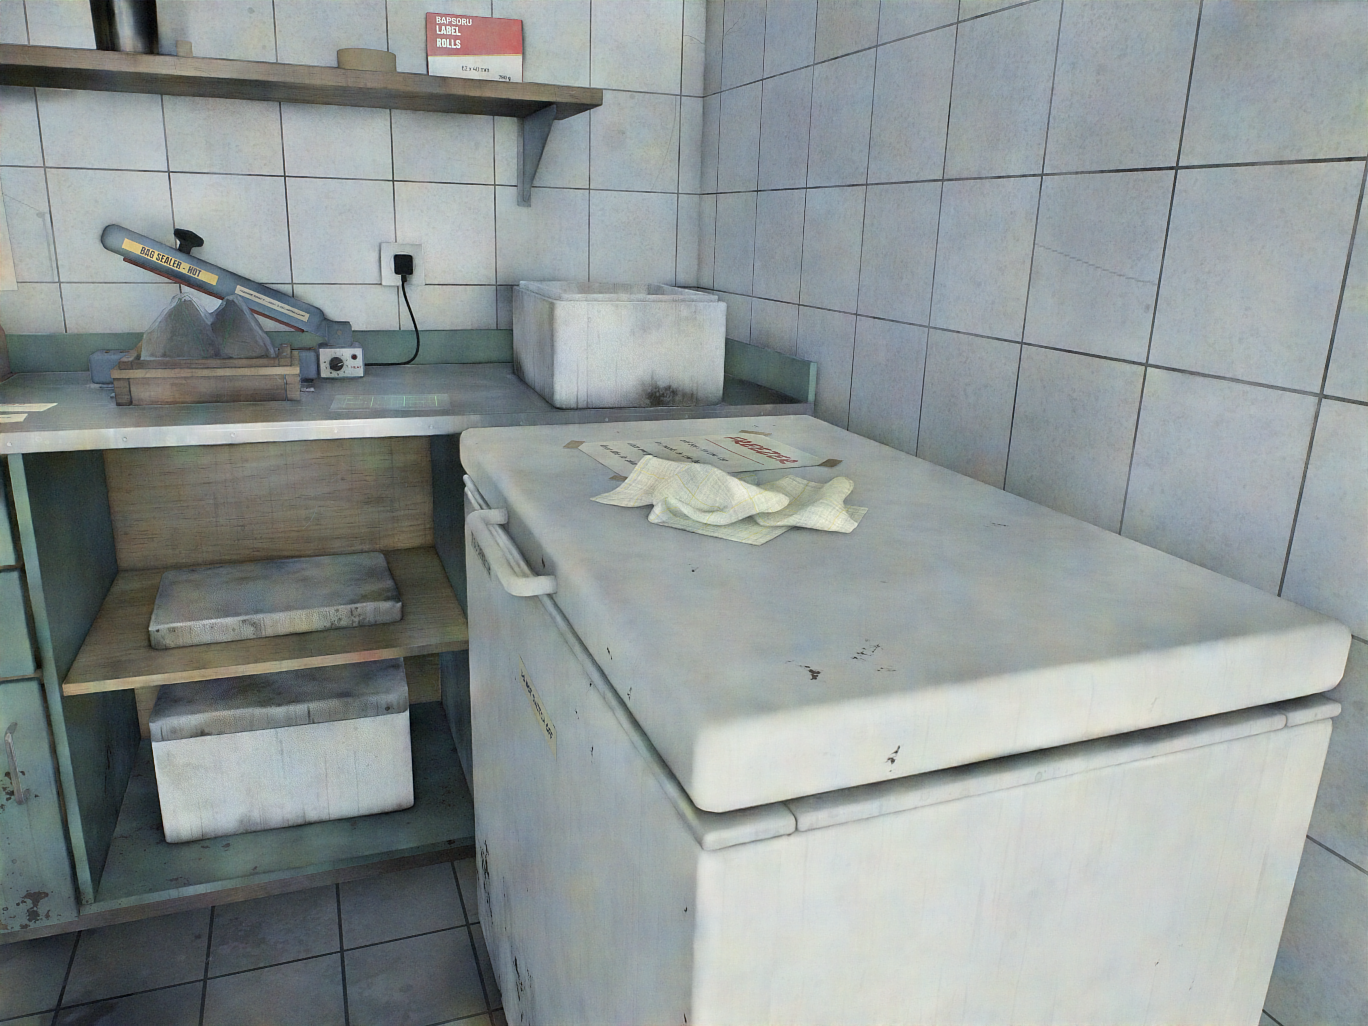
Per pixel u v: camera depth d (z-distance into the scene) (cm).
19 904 145.8
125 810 175.8
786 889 60.2
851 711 58.6
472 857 179.3
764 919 60.0
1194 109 95.6
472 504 130.4
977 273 128.5
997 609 74.5
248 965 151.0
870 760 59.6
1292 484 88.8
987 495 107.9
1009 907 68.1
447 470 182.8
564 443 126.9
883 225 148.3
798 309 175.5
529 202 201.4
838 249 161.1
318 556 202.4
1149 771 69.6
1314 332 85.8
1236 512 94.6
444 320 202.2
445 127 192.3
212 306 186.0
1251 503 93.0
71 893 148.2
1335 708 75.6
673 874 62.3
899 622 71.4
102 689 145.5
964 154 129.2
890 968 65.4
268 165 183.0
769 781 57.3
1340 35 81.5
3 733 138.7
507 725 116.9
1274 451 90.3
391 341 197.1
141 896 154.1
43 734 140.7
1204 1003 80.2
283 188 185.0
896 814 62.0
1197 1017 80.4
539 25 193.4
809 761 57.9
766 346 188.7
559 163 202.0
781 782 57.6
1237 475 94.2
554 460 117.4
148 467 187.0
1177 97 97.4
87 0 166.2
